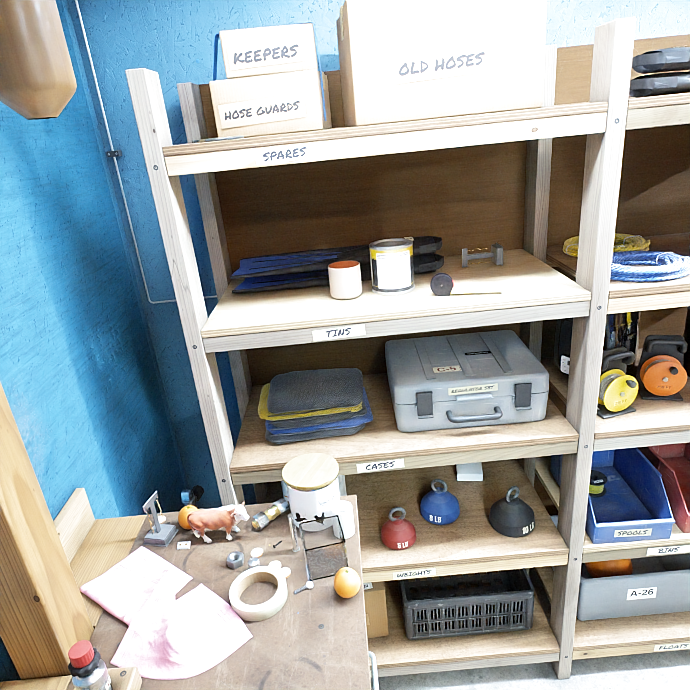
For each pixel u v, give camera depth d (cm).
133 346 161.7
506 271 141.4
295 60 115.4
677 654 172.4
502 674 171.7
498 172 153.5
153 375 175.7
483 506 167.3
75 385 125.7
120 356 151.9
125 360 155.0
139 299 170.8
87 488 126.6
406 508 169.8
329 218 157.2
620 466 173.6
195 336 121.1
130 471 151.1
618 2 144.7
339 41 128.8
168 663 86.6
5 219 105.3
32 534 81.3
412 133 106.2
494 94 112.1
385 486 180.9
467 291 127.0
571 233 160.8
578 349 129.7
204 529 117.6
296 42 114.2
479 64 109.5
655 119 106.3
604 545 148.2
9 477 77.3
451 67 109.3
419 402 136.5
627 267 125.6
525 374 136.4
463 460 136.1
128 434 152.2
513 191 155.7
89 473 128.2
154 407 173.9
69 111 135.8
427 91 110.8
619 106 105.1
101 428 136.4
